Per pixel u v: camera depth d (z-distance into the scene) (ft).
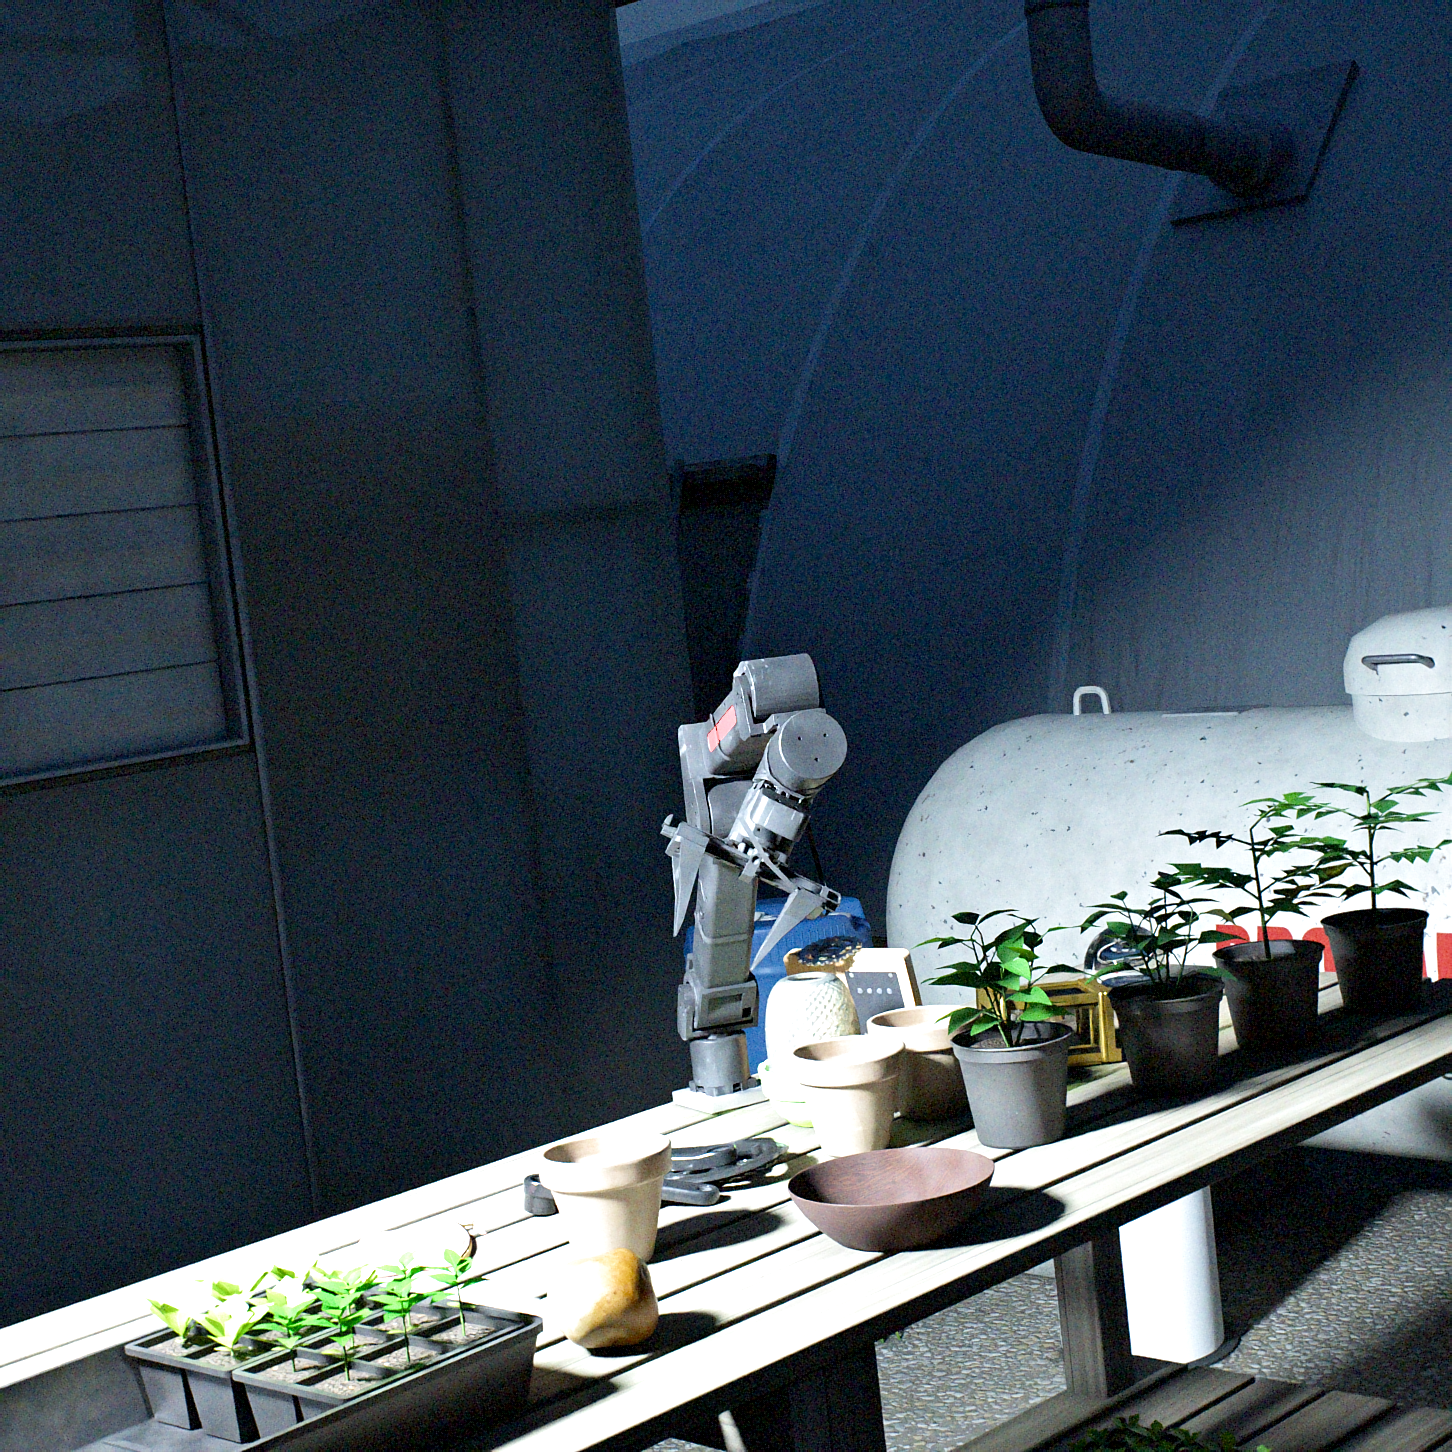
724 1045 8.937
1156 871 14.075
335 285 17.239
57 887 15.618
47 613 15.808
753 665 7.614
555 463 18.592
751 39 36.391
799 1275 6.915
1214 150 22.275
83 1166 15.684
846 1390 6.465
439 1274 6.137
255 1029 16.603
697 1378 6.181
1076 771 14.865
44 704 15.774
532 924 18.303
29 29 15.662
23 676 15.678
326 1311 5.843
